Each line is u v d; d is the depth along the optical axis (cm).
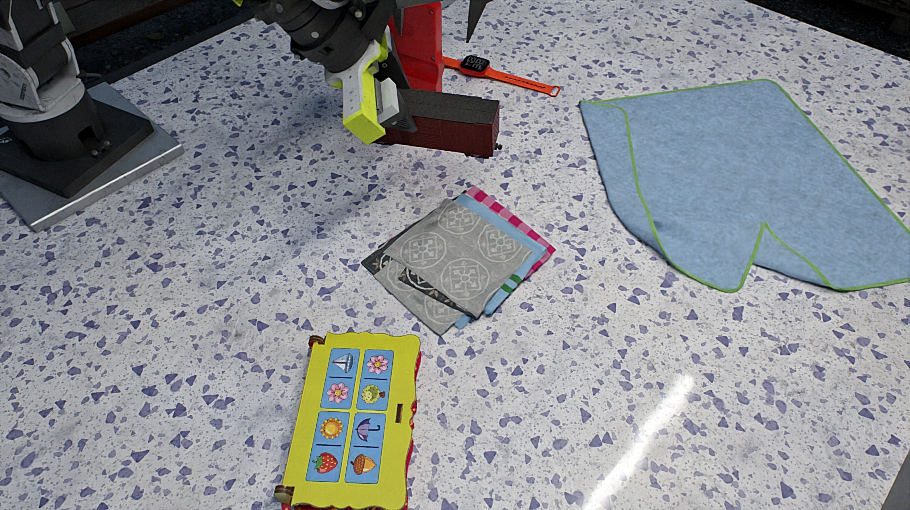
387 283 68.6
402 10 64.6
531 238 70.6
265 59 95.3
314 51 54.1
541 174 80.0
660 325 65.7
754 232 72.0
